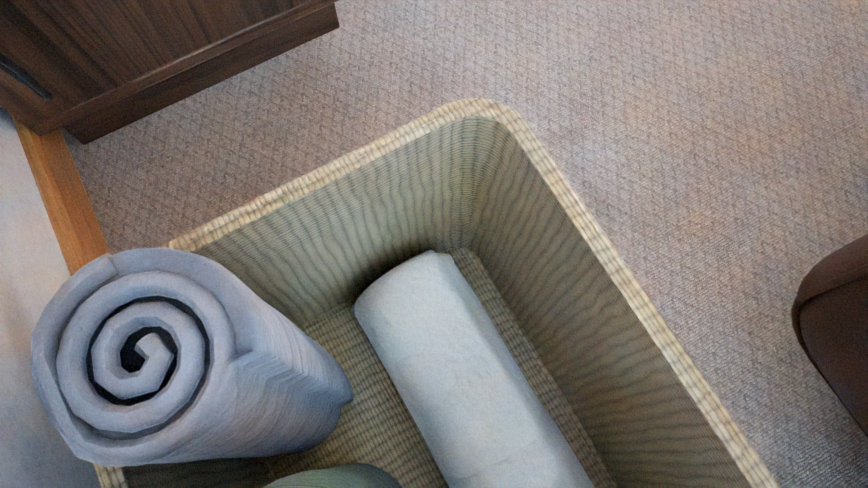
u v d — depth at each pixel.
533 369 0.634
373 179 0.449
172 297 0.298
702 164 0.717
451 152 0.477
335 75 0.761
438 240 0.641
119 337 0.289
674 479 0.458
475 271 0.668
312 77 0.760
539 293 0.542
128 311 0.291
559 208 0.418
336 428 0.616
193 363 0.282
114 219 0.700
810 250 0.682
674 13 0.788
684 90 0.750
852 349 0.486
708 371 0.639
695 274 0.674
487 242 0.616
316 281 0.563
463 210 0.586
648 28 0.781
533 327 0.609
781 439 0.616
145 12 0.589
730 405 0.628
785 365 0.641
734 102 0.744
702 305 0.662
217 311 0.291
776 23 0.782
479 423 0.508
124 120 0.729
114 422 0.271
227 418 0.295
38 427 0.417
